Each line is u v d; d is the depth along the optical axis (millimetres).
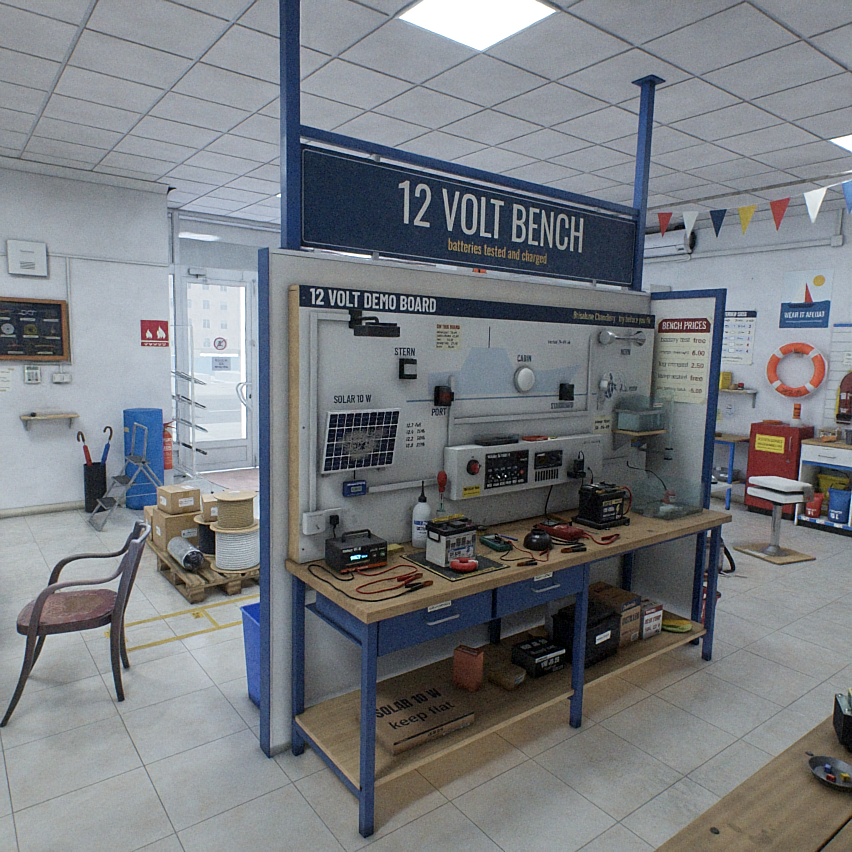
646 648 3427
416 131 4821
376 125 4715
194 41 3482
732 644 3919
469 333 3024
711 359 3717
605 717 3101
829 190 6269
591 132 4742
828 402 6810
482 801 2509
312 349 2523
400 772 2402
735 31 3227
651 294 4005
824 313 6823
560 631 3270
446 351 2952
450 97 4149
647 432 3678
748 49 3412
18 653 3586
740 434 7599
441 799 2514
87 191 6339
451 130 4776
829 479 6696
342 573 2516
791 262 7059
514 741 2892
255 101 4314
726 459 7749
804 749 1500
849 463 6246
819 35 3253
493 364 3139
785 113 4299
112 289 6564
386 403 2782
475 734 2627
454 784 2600
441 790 2563
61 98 4381
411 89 4041
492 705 2841
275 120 4671
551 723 3039
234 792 2525
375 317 2506
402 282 2883
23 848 2237
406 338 2808
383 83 3954
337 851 2247
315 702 2849
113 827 2336
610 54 3497
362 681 2261
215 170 6105
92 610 3120
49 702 3115
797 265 7012
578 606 2949
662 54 3488
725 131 4666
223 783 2574
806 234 6927
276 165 5865
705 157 5293
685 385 3855
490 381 3139
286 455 2631
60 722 2957
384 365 2754
